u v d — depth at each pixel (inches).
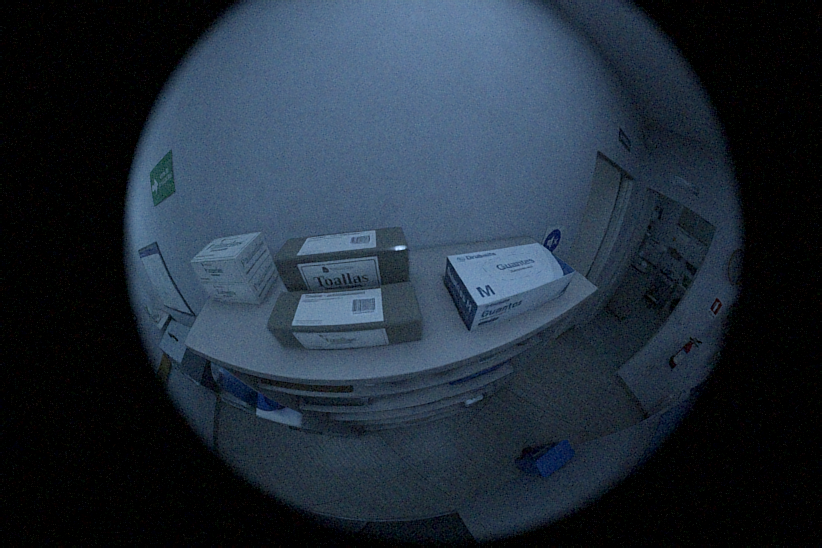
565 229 26.29
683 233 43.03
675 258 51.80
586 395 36.66
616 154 23.06
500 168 17.51
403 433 34.81
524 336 9.60
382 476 17.56
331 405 15.59
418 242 18.79
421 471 21.29
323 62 7.97
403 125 13.08
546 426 31.15
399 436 33.54
